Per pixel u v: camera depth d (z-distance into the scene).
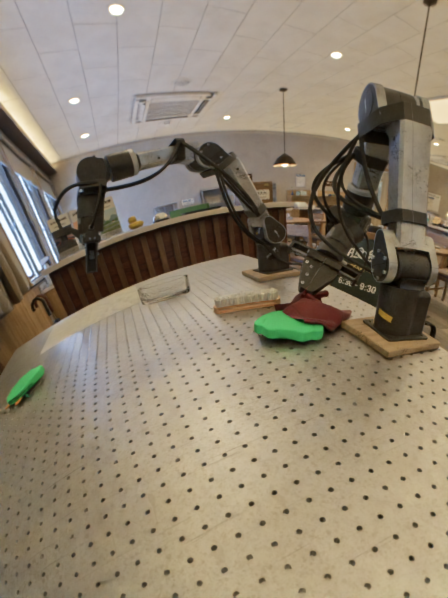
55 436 0.330
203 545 0.254
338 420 0.326
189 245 0.893
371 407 0.339
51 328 0.623
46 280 1.148
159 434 0.318
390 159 0.166
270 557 0.250
